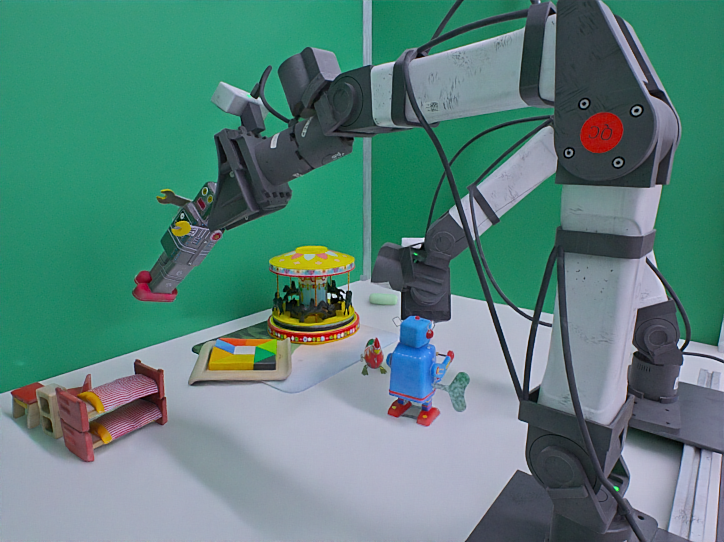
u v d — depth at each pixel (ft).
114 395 2.118
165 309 3.389
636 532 1.209
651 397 2.254
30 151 2.606
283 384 2.732
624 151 0.983
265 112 1.963
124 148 2.998
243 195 1.770
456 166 4.300
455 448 2.137
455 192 1.350
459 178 4.304
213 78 3.414
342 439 2.210
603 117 0.997
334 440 2.203
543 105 1.192
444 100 1.326
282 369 2.853
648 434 2.238
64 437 2.123
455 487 1.882
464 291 4.493
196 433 2.266
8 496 1.844
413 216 4.703
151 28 3.018
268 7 3.695
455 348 3.276
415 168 4.582
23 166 2.591
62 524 1.700
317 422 2.356
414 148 4.547
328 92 1.553
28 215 2.644
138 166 3.085
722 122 3.043
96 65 2.800
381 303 4.245
